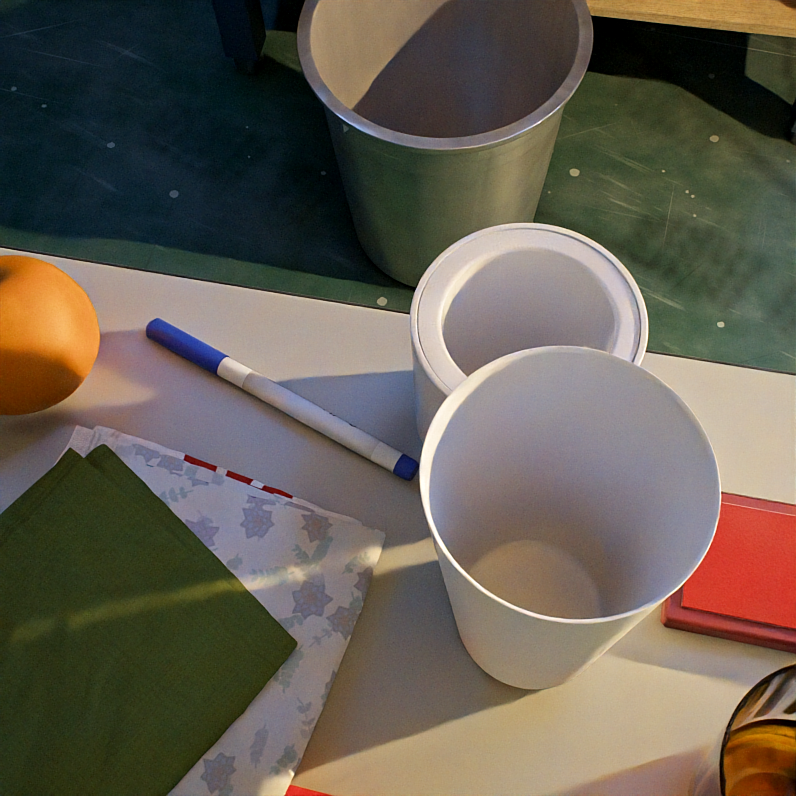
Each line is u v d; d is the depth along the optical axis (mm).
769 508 459
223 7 1483
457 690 439
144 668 433
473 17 1319
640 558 394
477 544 443
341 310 523
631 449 369
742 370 503
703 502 327
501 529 446
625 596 412
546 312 453
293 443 491
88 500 467
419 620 453
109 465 476
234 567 456
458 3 1307
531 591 454
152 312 526
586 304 428
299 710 423
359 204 1297
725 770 423
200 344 505
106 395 505
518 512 437
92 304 528
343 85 1317
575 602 451
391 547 468
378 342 515
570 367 347
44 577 452
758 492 475
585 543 441
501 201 1234
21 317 451
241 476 483
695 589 442
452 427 346
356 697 439
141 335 520
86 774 417
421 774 425
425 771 426
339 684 442
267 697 429
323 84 1136
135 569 452
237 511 467
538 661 368
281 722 422
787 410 493
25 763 420
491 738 431
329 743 431
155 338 510
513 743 430
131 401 504
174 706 426
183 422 498
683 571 317
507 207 1254
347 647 448
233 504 469
